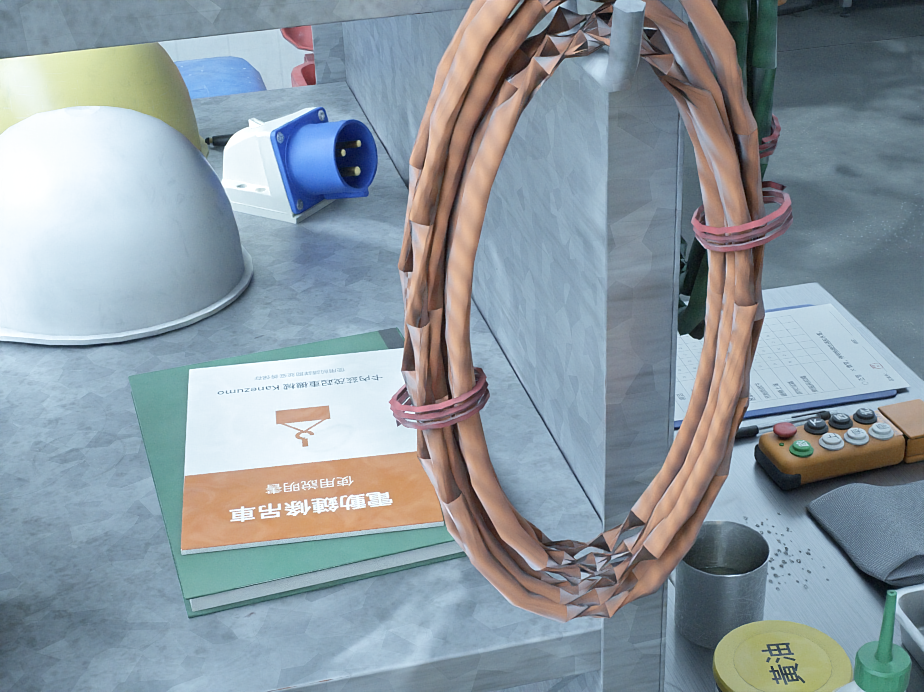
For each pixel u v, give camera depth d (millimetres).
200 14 568
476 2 551
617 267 673
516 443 938
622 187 654
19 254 1060
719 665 1111
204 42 2882
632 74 532
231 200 1287
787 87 5118
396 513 843
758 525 1413
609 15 563
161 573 831
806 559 1364
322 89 1574
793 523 1414
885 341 3486
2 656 773
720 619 1241
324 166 1226
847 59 5368
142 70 1325
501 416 968
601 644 778
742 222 603
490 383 1006
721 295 639
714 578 1222
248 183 1287
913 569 1319
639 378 704
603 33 560
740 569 1300
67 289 1061
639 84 633
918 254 3898
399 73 1286
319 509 850
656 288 683
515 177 943
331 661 760
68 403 1004
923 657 1212
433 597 803
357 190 1245
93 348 1074
